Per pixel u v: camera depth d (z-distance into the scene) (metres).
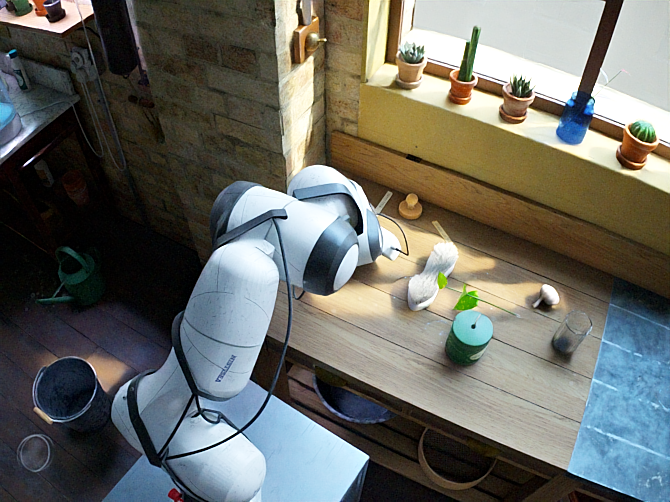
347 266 0.675
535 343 1.173
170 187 2.164
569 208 1.251
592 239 1.257
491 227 1.406
